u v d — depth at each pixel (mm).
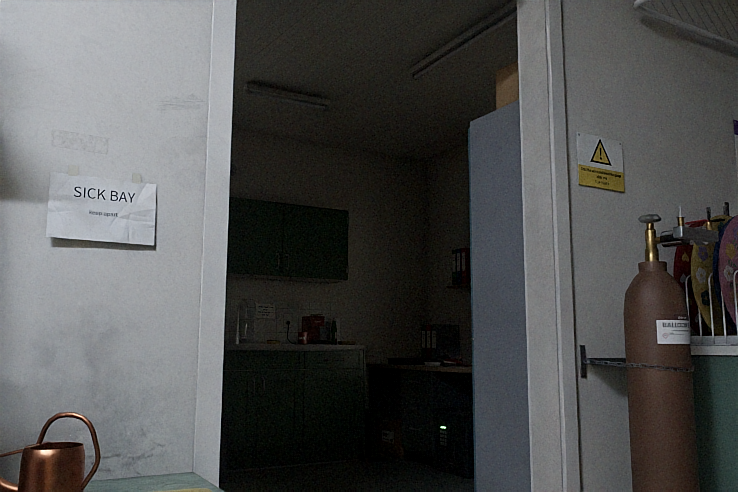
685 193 2433
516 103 2447
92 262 1393
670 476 1839
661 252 2322
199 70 1564
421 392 5027
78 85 1424
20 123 1358
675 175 2417
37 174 1362
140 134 1476
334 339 5385
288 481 4364
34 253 1341
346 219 5615
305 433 4920
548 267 2076
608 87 2292
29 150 1360
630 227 2257
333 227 5543
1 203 1323
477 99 4866
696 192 2467
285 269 5280
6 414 1282
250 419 4727
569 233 2085
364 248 6013
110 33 1472
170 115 1516
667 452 1849
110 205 1421
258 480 4391
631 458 1945
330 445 5078
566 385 1998
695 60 2570
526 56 2241
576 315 2078
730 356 2034
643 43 2421
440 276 6119
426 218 6394
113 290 1407
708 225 1925
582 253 2126
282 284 5573
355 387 5174
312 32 3838
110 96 1454
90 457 1345
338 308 5806
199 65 1565
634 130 2333
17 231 1331
